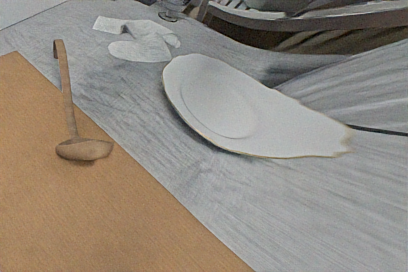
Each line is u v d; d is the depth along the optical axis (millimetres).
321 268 274
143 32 591
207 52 565
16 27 604
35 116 397
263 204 303
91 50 543
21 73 473
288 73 517
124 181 323
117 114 412
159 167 343
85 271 242
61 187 315
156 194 310
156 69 503
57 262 250
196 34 625
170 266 244
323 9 677
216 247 260
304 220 300
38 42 560
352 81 385
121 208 297
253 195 310
